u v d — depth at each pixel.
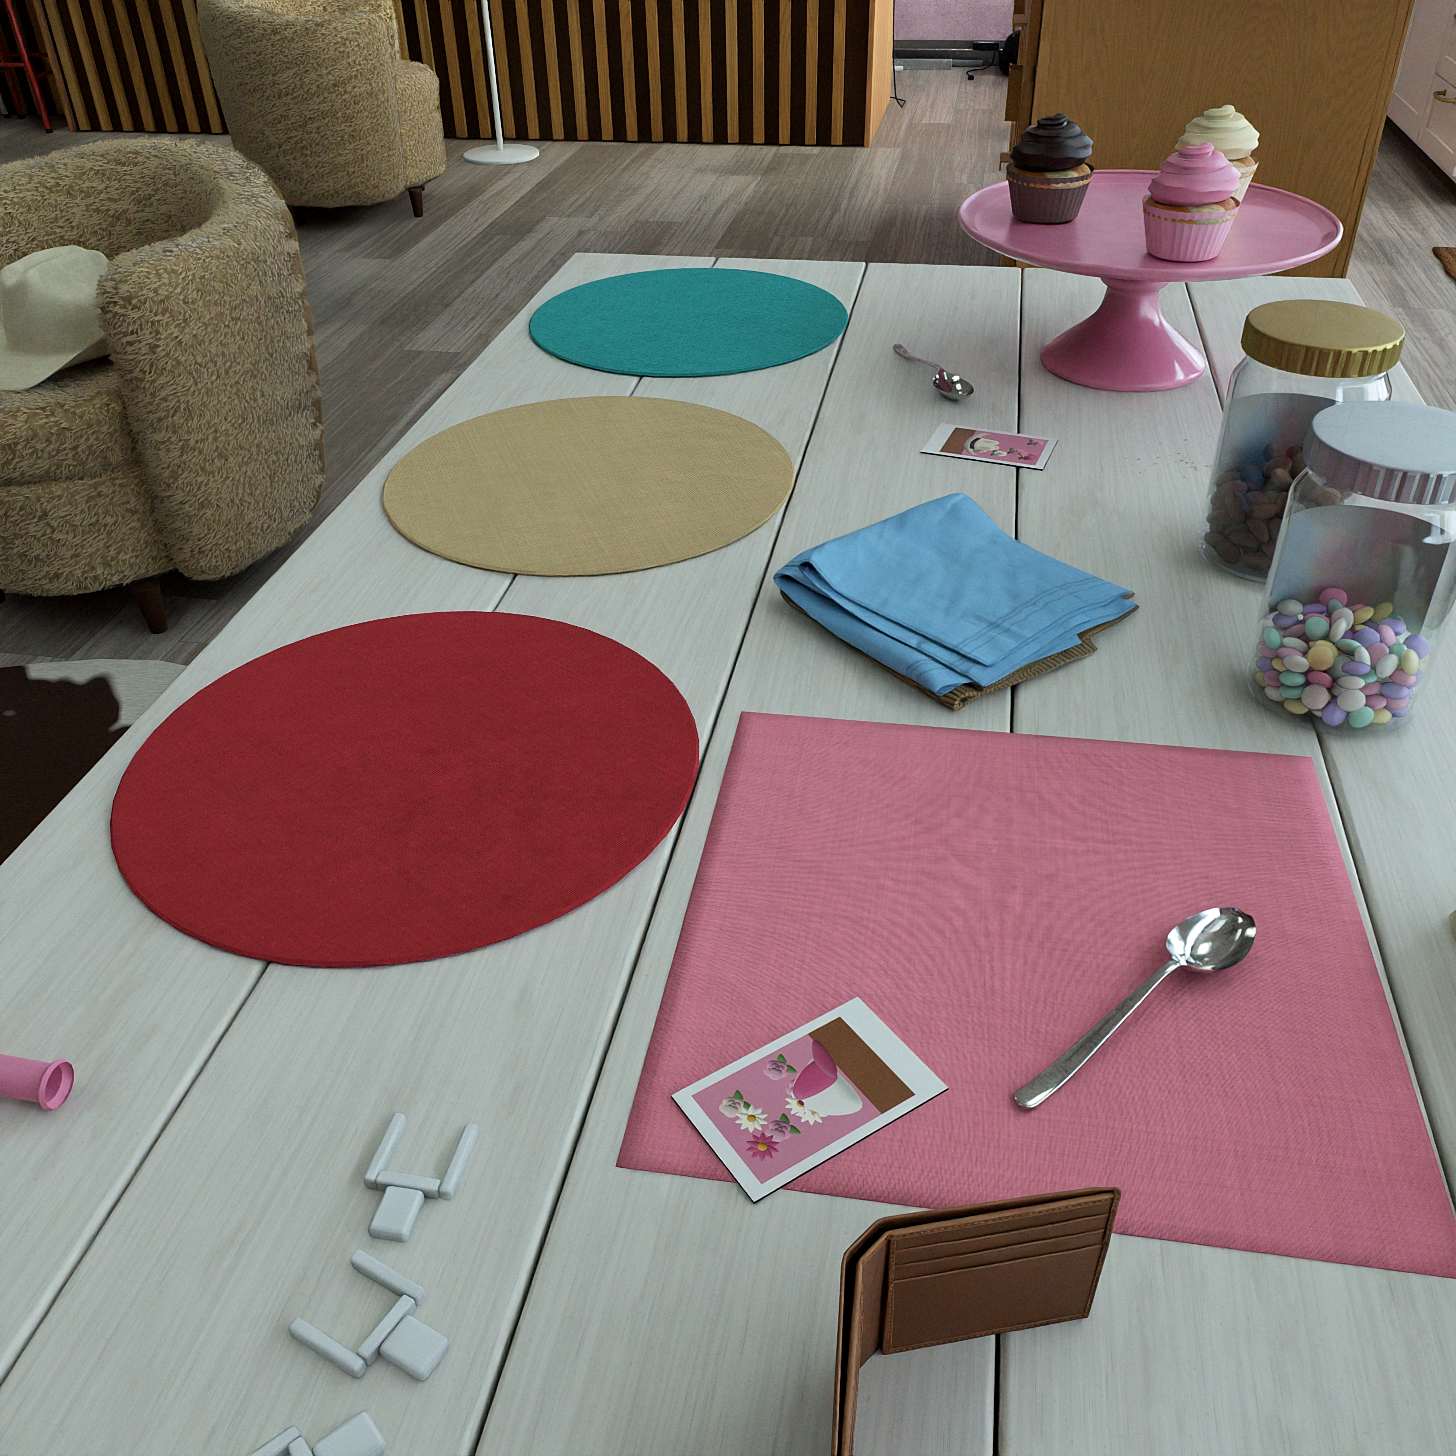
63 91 5.388
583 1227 0.445
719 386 1.052
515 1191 0.457
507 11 4.922
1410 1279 0.424
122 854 0.601
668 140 5.081
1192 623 0.748
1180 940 0.539
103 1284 0.432
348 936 0.555
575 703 0.691
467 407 1.028
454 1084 0.495
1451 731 0.661
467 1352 0.411
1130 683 0.701
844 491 0.895
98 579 2.137
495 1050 0.508
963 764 0.646
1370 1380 0.398
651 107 5.003
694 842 0.604
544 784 0.636
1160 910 0.561
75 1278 0.434
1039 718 0.677
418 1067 0.502
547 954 0.549
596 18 4.860
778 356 1.093
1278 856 0.587
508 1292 0.427
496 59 5.006
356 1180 0.462
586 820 0.613
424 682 0.710
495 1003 0.528
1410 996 0.520
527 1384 0.402
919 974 0.535
